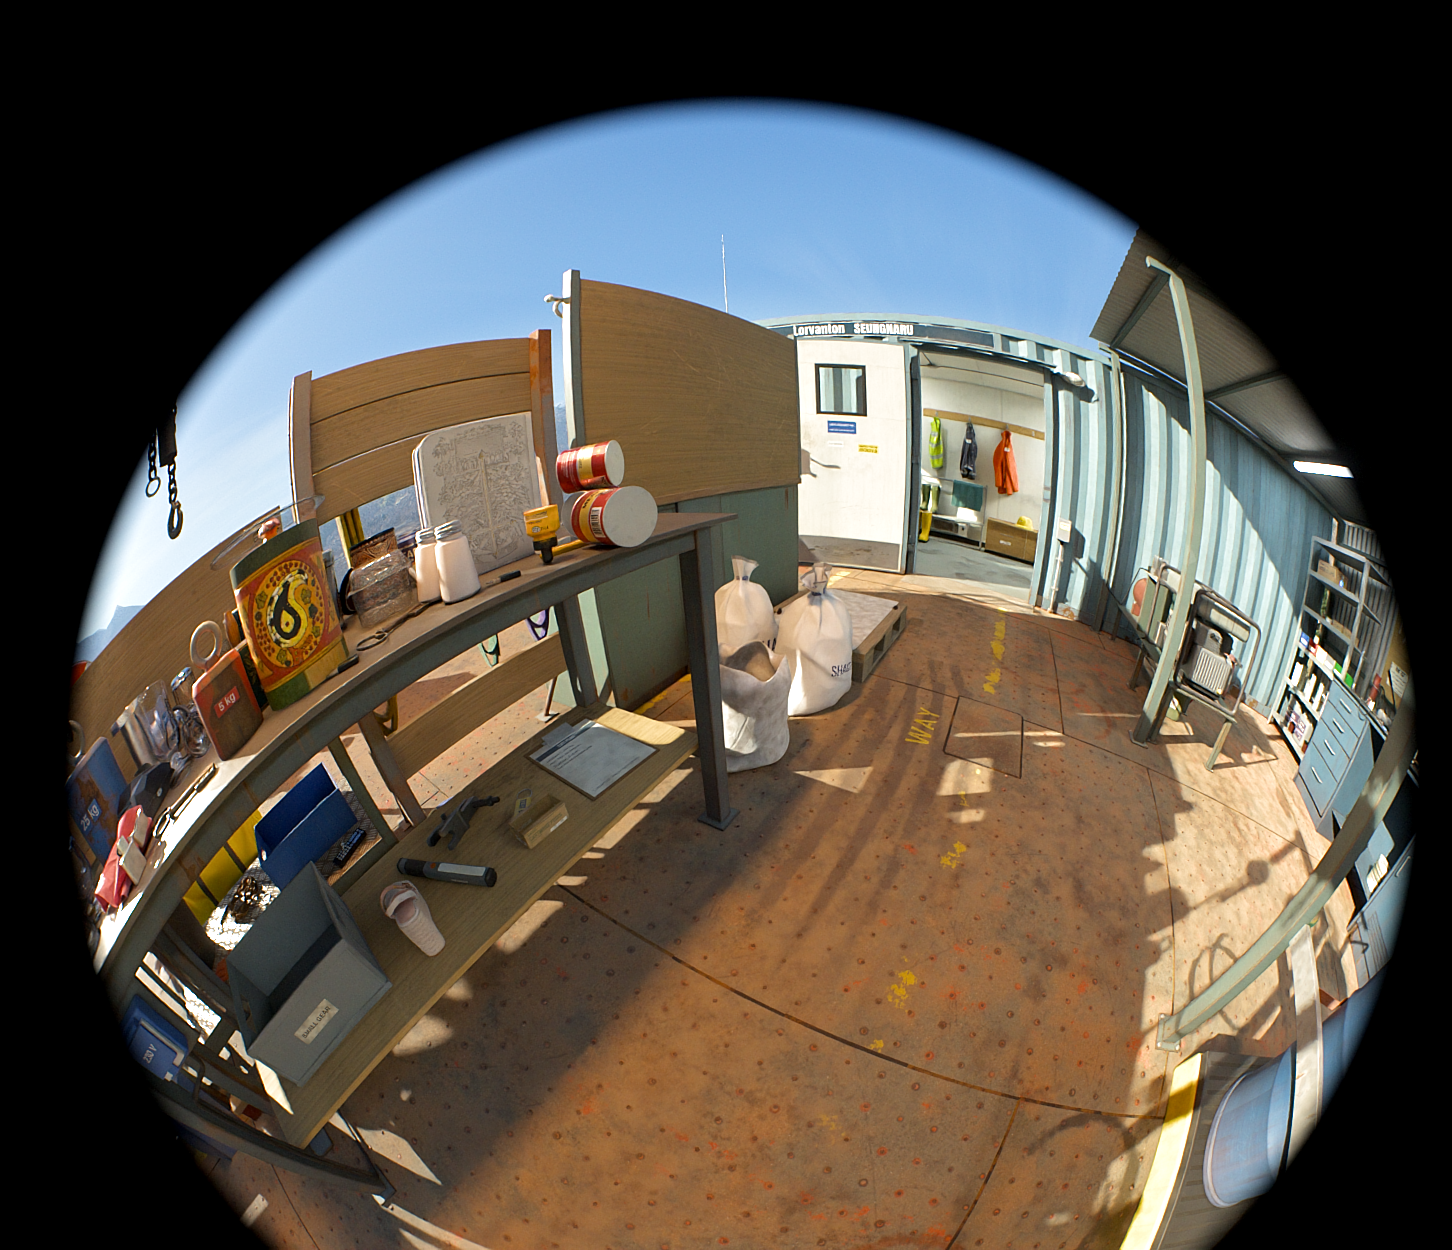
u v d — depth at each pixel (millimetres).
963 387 3466
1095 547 2337
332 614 349
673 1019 858
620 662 1620
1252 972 350
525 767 1123
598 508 542
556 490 1086
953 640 2298
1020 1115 587
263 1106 266
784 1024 843
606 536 563
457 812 915
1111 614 2542
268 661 275
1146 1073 534
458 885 818
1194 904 857
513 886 823
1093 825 1193
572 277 621
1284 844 864
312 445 413
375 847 938
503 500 569
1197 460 652
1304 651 1048
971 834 1220
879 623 2103
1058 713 1718
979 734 1594
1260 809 1075
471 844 910
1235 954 649
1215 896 845
